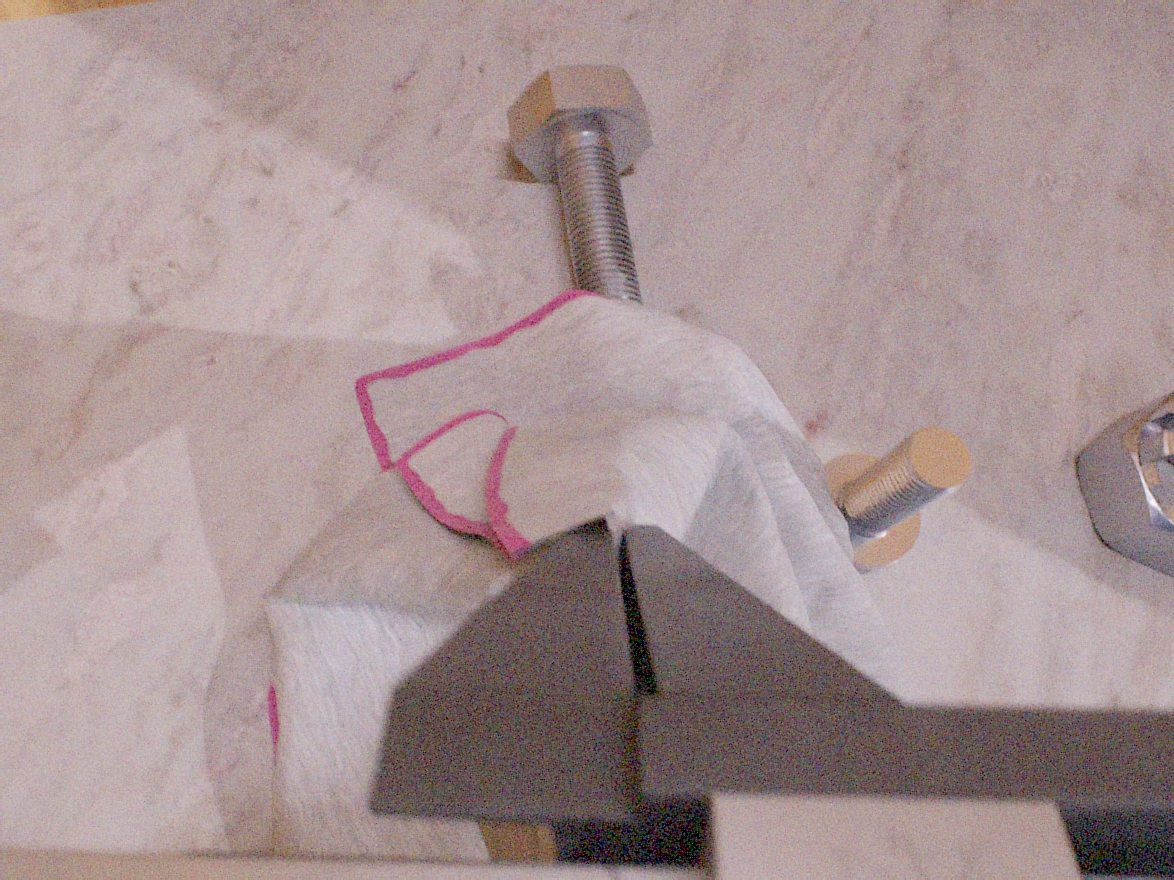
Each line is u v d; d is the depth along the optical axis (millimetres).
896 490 204
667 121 293
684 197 283
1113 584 252
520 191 275
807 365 265
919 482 195
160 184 259
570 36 302
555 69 246
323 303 252
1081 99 323
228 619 216
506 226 270
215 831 199
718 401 217
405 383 244
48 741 201
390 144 275
